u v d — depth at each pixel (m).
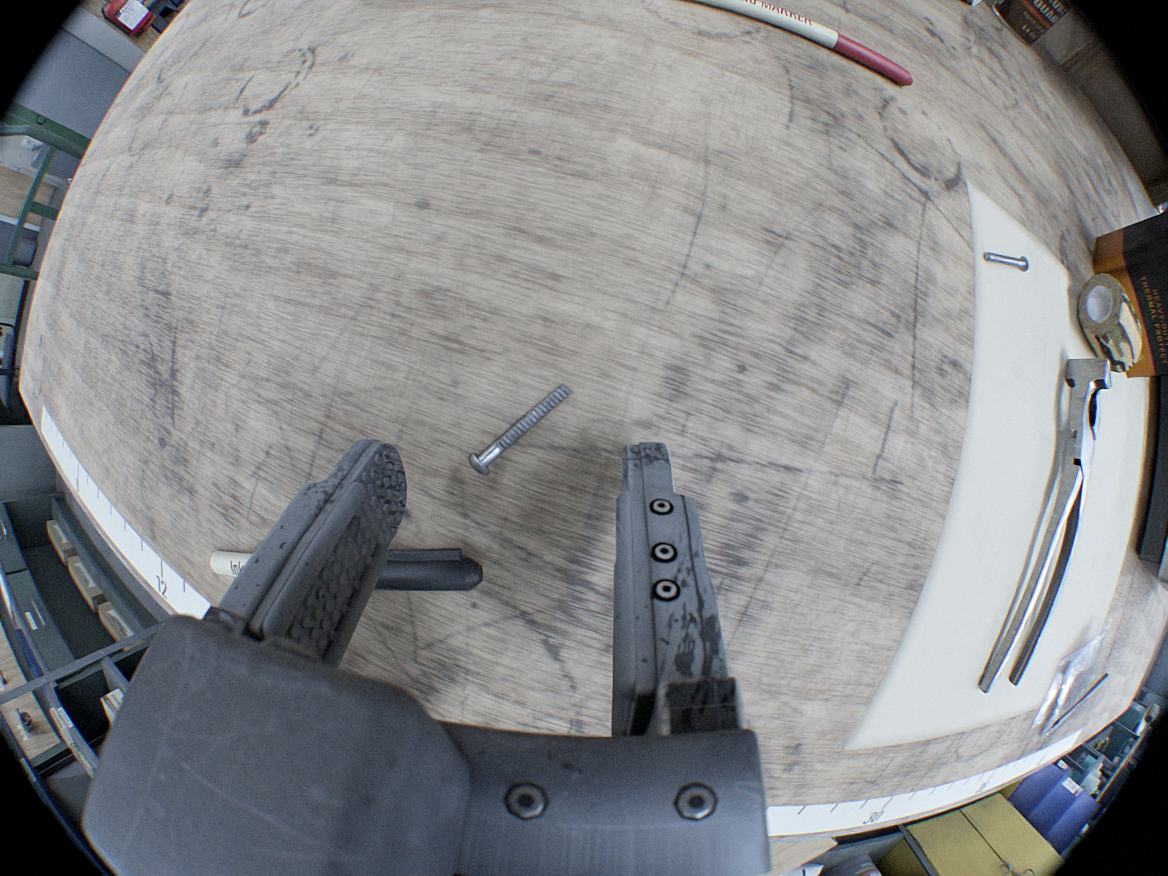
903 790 0.143
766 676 0.147
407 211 0.152
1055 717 0.132
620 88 0.147
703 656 0.059
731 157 0.145
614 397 0.149
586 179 0.148
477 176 0.150
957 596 0.141
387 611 0.154
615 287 0.148
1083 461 0.115
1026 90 0.126
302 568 0.076
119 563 1.169
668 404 0.148
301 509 0.089
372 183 0.152
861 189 0.142
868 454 0.144
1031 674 0.136
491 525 0.151
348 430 0.154
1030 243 0.135
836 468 0.145
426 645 0.154
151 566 0.163
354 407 0.153
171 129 0.161
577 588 0.150
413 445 0.152
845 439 0.145
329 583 0.086
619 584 0.075
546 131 0.148
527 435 0.150
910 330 0.142
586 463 0.149
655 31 0.145
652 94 0.146
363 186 0.153
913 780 0.142
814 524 0.146
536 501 0.150
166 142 0.161
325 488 0.096
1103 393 0.131
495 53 0.149
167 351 0.160
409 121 0.151
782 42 0.142
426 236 0.151
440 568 0.141
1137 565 0.123
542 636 0.151
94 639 0.898
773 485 0.146
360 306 0.153
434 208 0.151
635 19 0.145
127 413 0.163
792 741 0.147
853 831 0.146
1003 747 0.137
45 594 0.764
